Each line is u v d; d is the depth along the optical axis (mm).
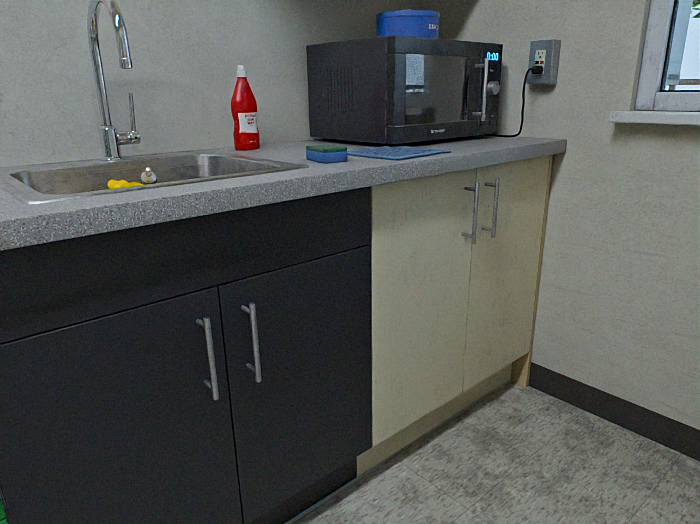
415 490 1442
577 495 1415
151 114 1373
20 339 763
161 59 1357
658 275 1511
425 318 1412
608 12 1455
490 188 1473
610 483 1456
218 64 1462
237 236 963
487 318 1629
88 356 833
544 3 1583
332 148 1162
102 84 1200
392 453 1569
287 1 1558
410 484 1464
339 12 1691
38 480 825
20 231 694
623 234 1560
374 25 1799
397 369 1382
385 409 1388
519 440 1640
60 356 804
